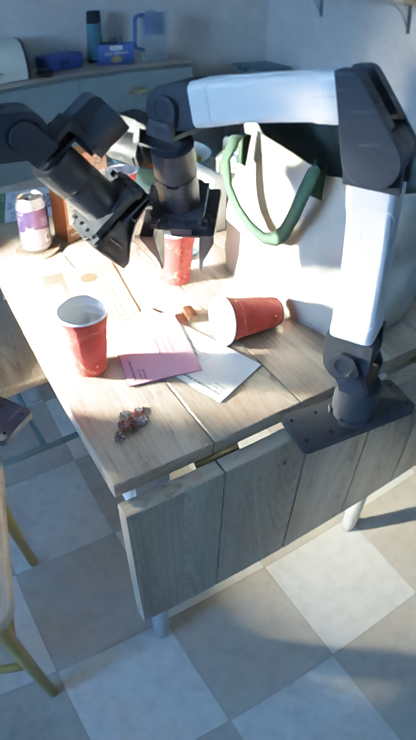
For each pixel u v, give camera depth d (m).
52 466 1.619
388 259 0.576
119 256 0.740
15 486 1.554
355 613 1.255
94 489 1.557
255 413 0.757
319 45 2.540
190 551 0.802
